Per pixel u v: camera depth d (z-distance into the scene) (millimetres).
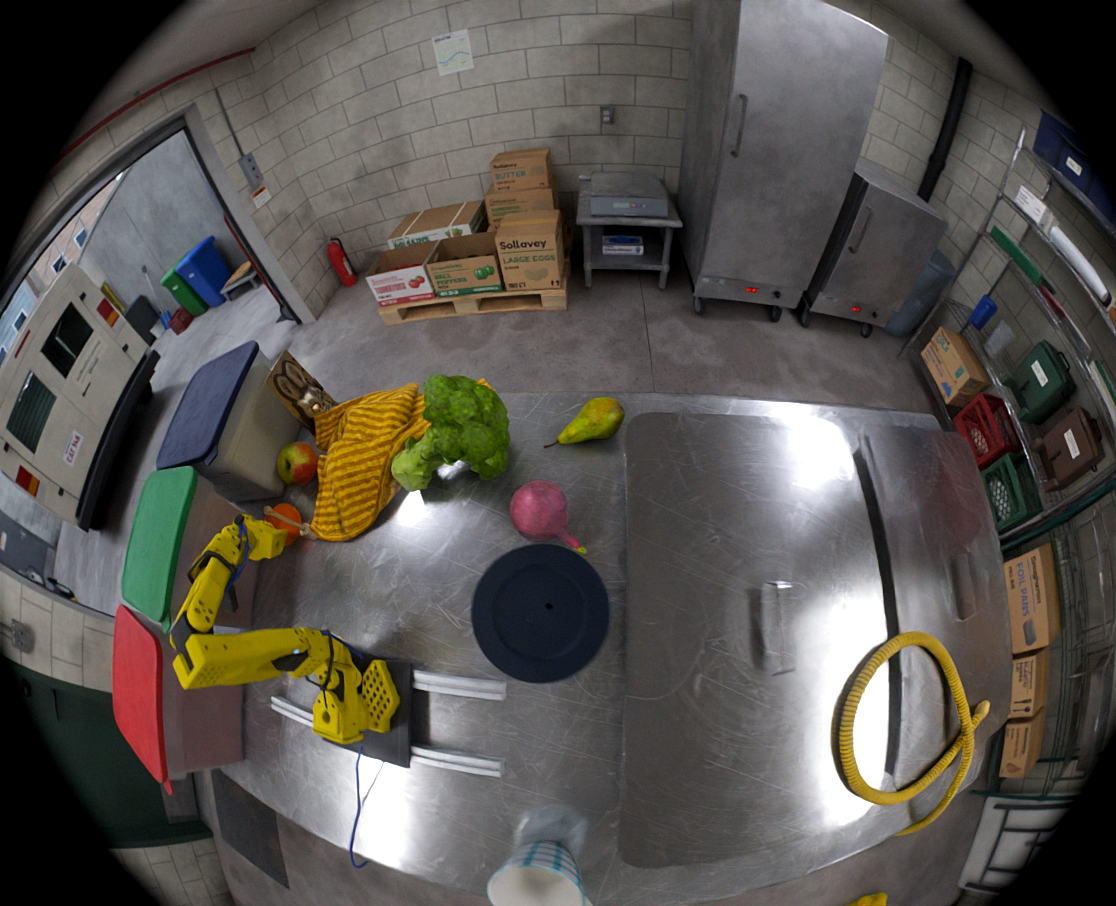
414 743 322
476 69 1166
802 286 1518
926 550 325
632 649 318
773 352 1739
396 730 314
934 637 260
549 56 1123
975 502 341
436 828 271
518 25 927
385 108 1291
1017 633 648
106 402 1272
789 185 1058
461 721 343
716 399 527
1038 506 755
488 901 655
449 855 252
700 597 338
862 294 1456
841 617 309
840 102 638
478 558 436
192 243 2284
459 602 411
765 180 1069
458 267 1697
